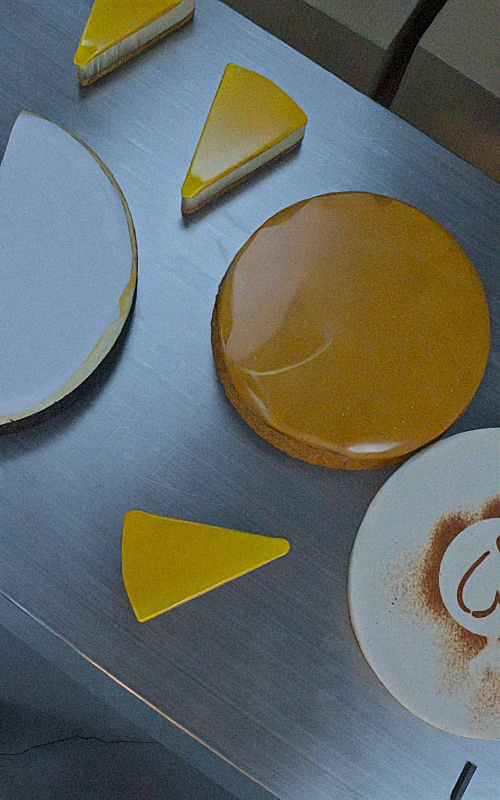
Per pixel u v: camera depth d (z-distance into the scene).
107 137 0.971
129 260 0.867
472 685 0.781
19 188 0.891
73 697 1.535
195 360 0.904
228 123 0.926
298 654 0.822
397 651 0.792
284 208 0.900
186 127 0.975
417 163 0.965
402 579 0.811
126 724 1.522
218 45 1.003
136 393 0.894
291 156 0.966
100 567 0.845
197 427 0.885
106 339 0.849
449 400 0.845
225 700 0.810
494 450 0.844
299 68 0.996
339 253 0.884
